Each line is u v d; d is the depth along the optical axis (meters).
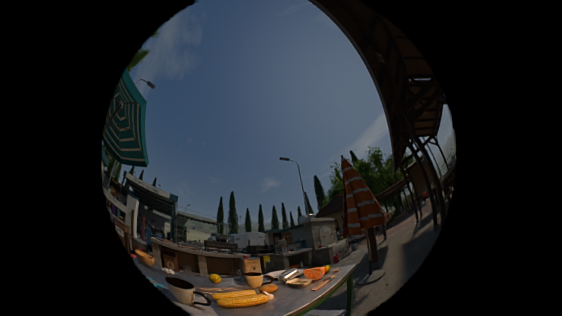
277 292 0.358
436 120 1.338
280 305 0.222
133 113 0.648
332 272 0.518
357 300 0.469
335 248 3.329
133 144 0.942
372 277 0.807
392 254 1.231
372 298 0.341
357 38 0.684
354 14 0.382
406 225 2.592
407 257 0.666
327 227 4.426
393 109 1.526
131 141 0.904
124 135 0.791
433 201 0.782
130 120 0.712
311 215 15.192
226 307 0.165
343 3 0.292
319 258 3.132
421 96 0.956
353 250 3.560
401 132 1.722
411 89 1.494
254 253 2.345
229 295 0.239
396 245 1.544
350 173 1.843
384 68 0.891
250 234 11.092
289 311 0.172
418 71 0.859
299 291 0.344
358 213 1.431
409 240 1.210
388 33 0.625
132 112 0.638
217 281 0.360
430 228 0.723
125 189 4.698
